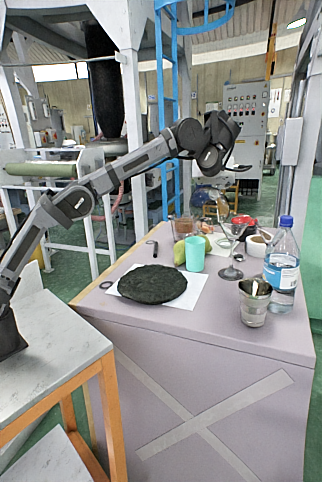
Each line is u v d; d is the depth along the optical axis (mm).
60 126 5114
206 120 646
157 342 753
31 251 591
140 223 2580
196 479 882
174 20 2460
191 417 801
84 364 612
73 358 623
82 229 3971
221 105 9207
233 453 787
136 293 803
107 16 2083
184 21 3347
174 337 725
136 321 755
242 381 694
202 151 627
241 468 794
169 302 805
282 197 3104
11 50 10944
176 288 827
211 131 603
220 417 759
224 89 4612
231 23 8258
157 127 4480
